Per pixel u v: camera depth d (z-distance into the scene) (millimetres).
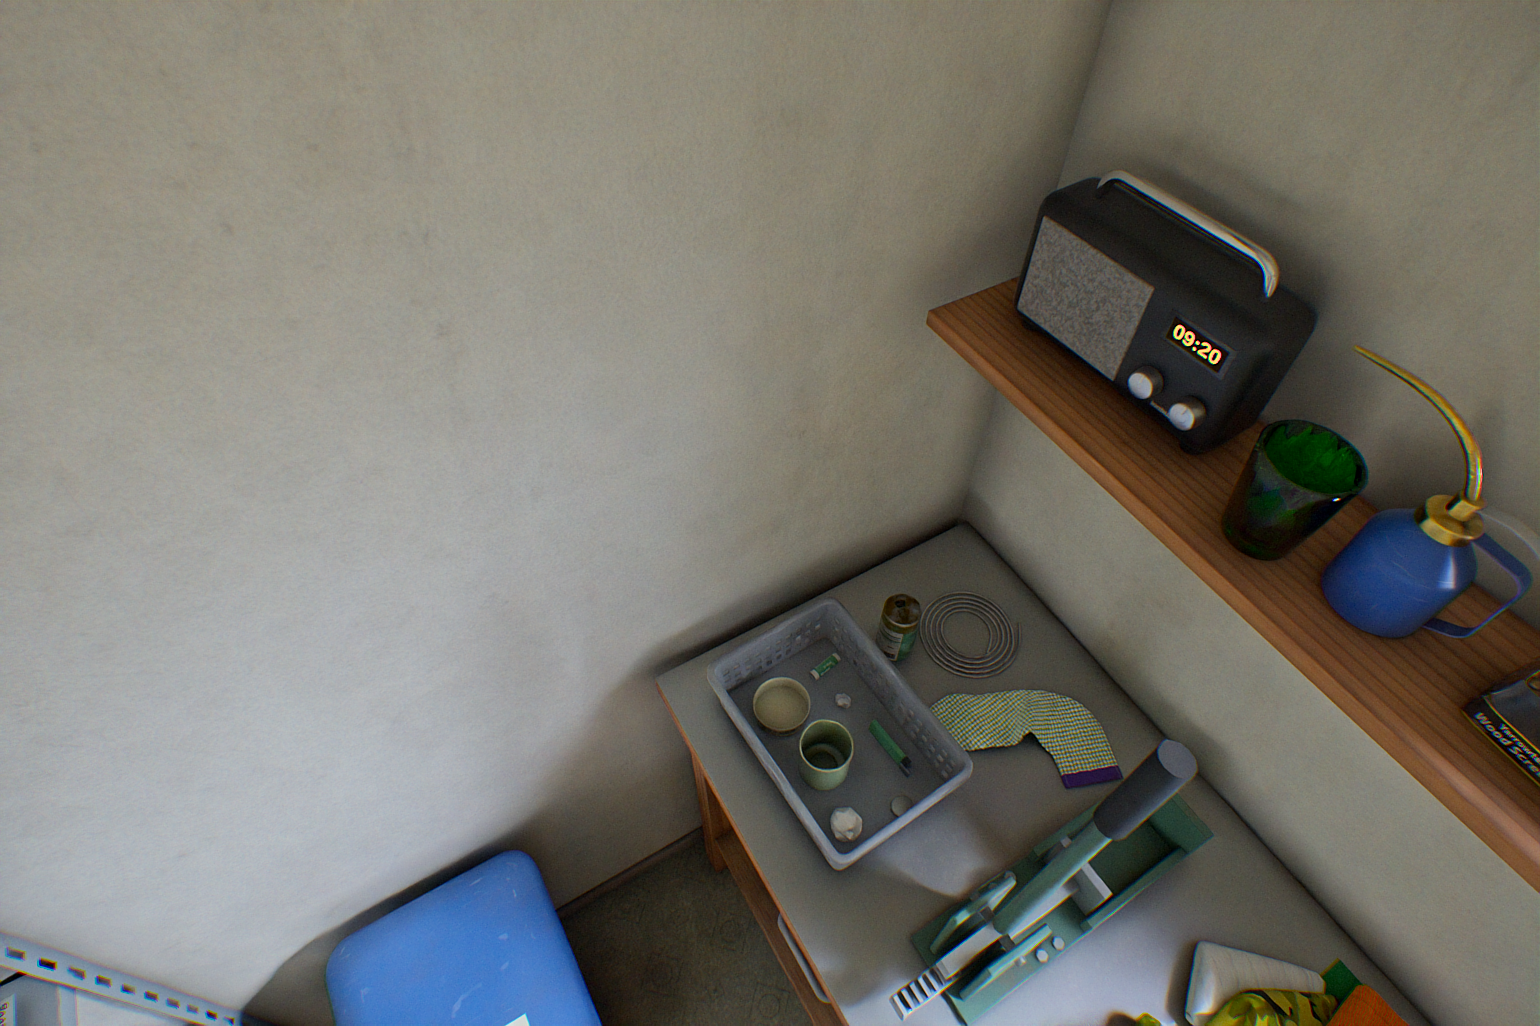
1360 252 677
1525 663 647
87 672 683
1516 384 618
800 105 679
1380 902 921
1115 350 779
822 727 1056
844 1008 915
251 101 477
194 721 785
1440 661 646
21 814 748
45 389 522
